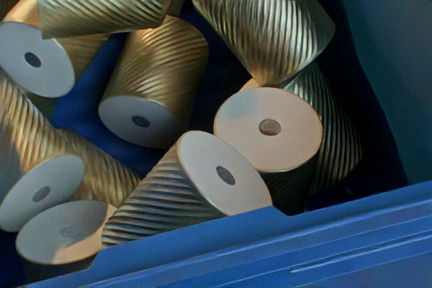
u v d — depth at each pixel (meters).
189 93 0.697
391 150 0.619
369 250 0.455
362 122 0.682
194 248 0.406
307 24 0.624
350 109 0.710
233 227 0.410
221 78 0.764
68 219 0.594
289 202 0.592
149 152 0.730
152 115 0.687
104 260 0.406
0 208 0.577
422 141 0.545
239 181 0.532
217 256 0.392
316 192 0.659
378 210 0.398
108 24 0.605
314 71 0.638
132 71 0.686
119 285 0.391
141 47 0.699
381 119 0.626
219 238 0.407
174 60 0.694
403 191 0.413
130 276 0.389
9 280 0.678
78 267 0.557
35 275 0.565
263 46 0.623
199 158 0.519
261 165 0.560
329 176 0.649
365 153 0.659
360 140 0.656
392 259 0.454
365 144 0.662
